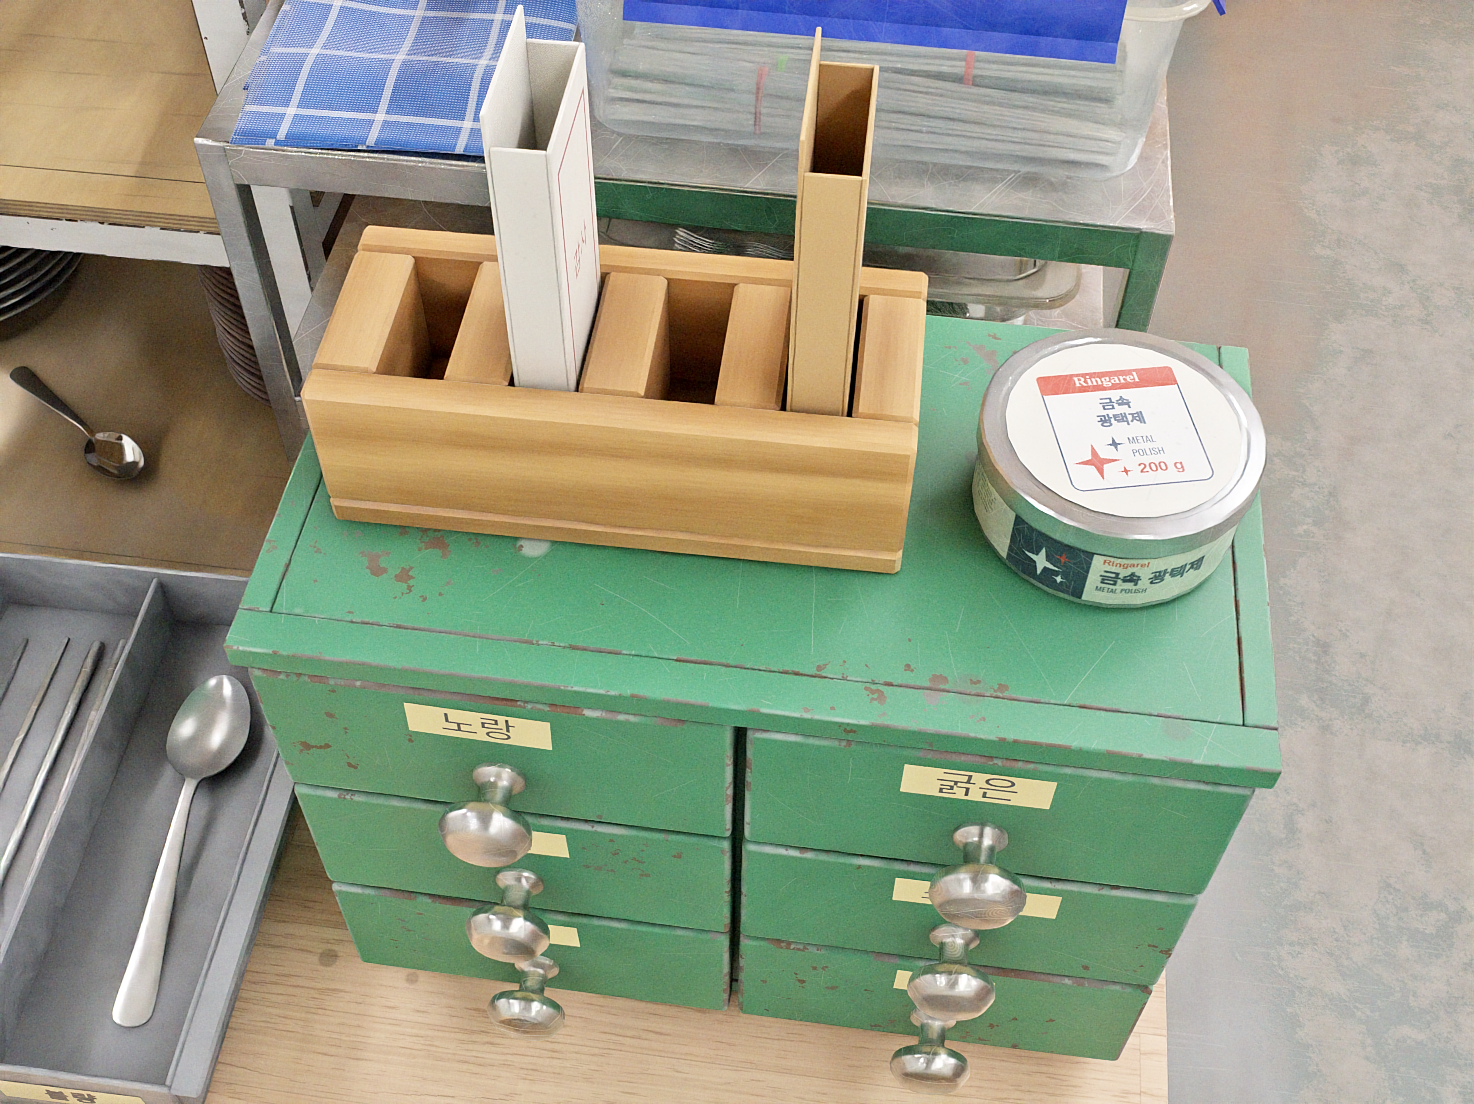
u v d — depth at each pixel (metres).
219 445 1.419
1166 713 0.556
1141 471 0.563
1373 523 2.093
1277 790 1.849
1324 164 2.540
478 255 0.596
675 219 0.765
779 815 0.607
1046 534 0.563
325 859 0.687
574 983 0.751
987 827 0.590
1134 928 0.639
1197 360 0.596
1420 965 1.719
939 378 0.652
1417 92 2.659
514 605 0.581
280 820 0.799
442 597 0.583
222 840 0.843
